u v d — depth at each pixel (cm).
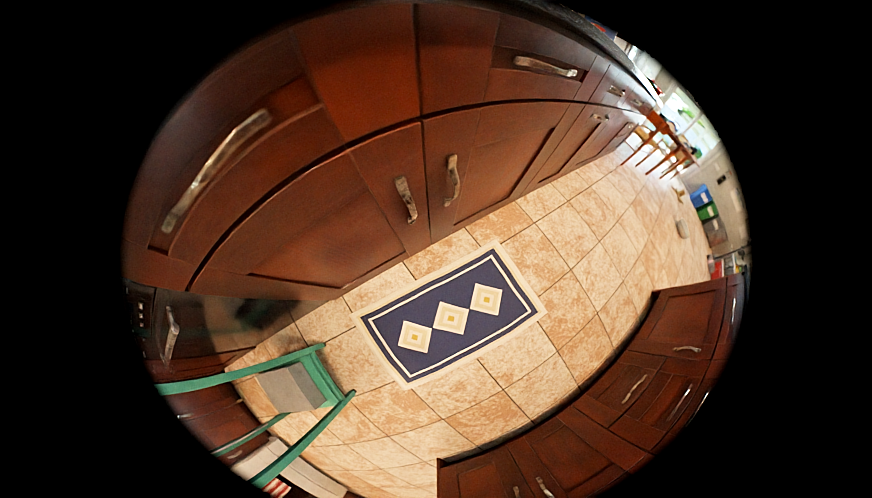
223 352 38.8
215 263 14.9
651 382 27.7
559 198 92.1
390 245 52.4
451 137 22.9
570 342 72.7
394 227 41.5
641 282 79.2
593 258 83.3
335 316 76.6
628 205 93.8
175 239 7.0
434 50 8.1
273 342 71.7
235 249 16.6
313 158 14.8
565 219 88.7
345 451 53.7
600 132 44.1
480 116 20.6
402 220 40.5
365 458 52.9
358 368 70.6
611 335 72.1
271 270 27.6
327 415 41.3
